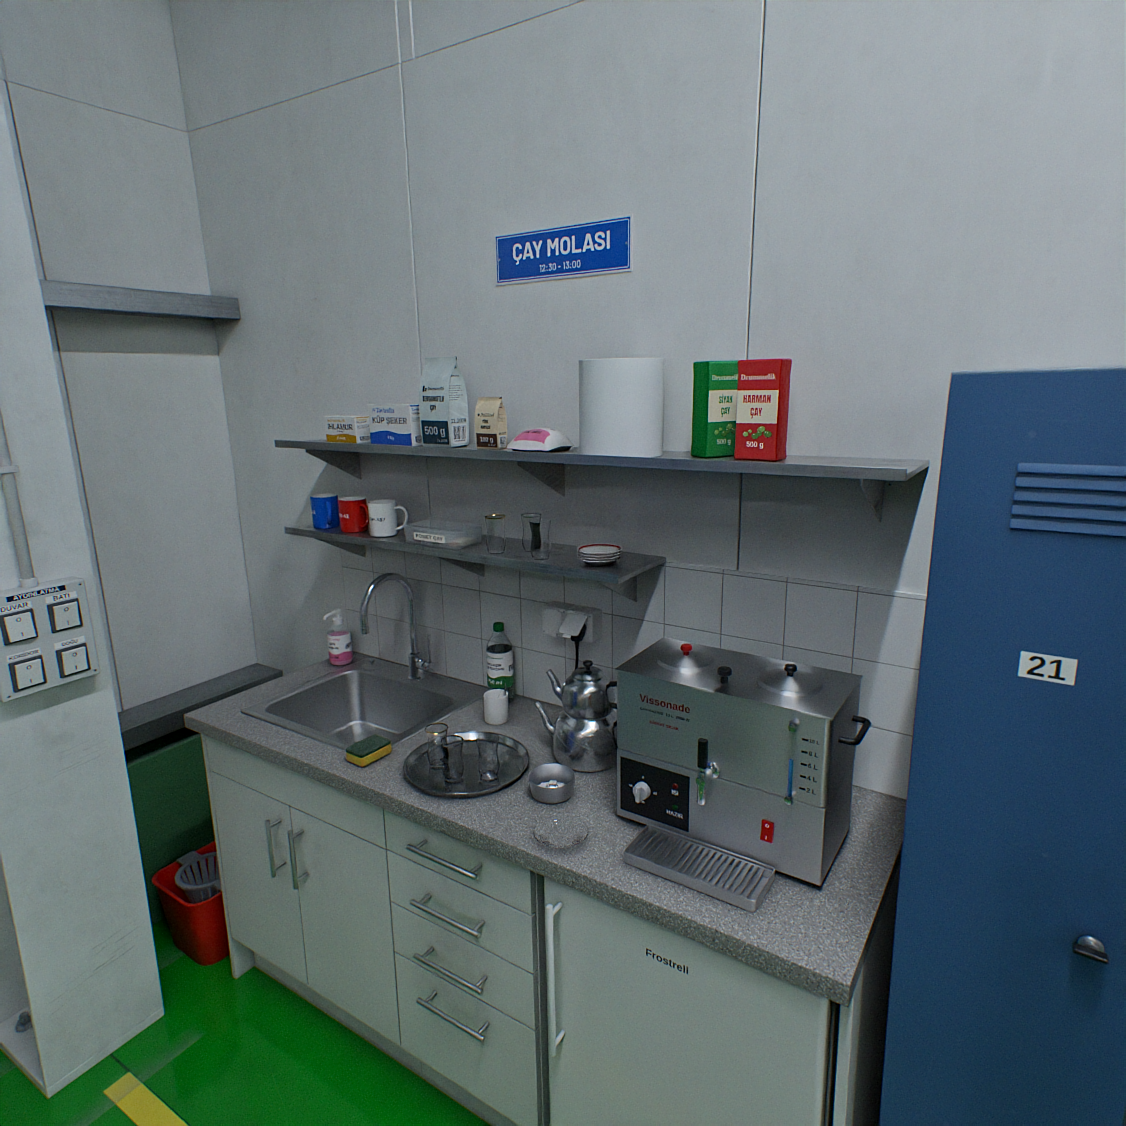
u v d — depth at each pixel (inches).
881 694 63.84
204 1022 87.44
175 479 102.60
